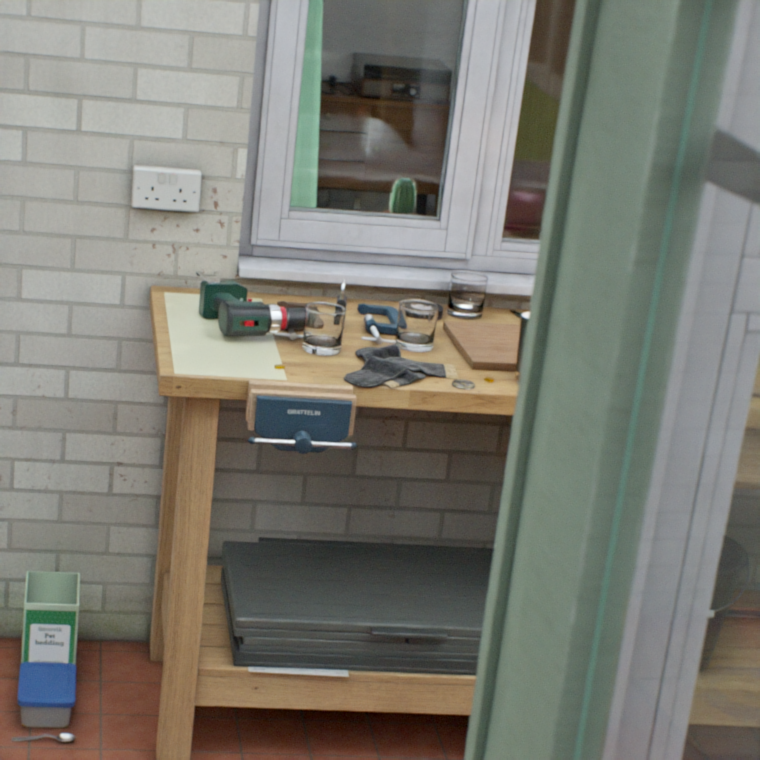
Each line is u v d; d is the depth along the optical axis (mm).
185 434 3495
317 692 3753
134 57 3783
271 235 4004
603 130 1215
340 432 3381
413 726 4031
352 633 3734
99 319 3983
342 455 4165
